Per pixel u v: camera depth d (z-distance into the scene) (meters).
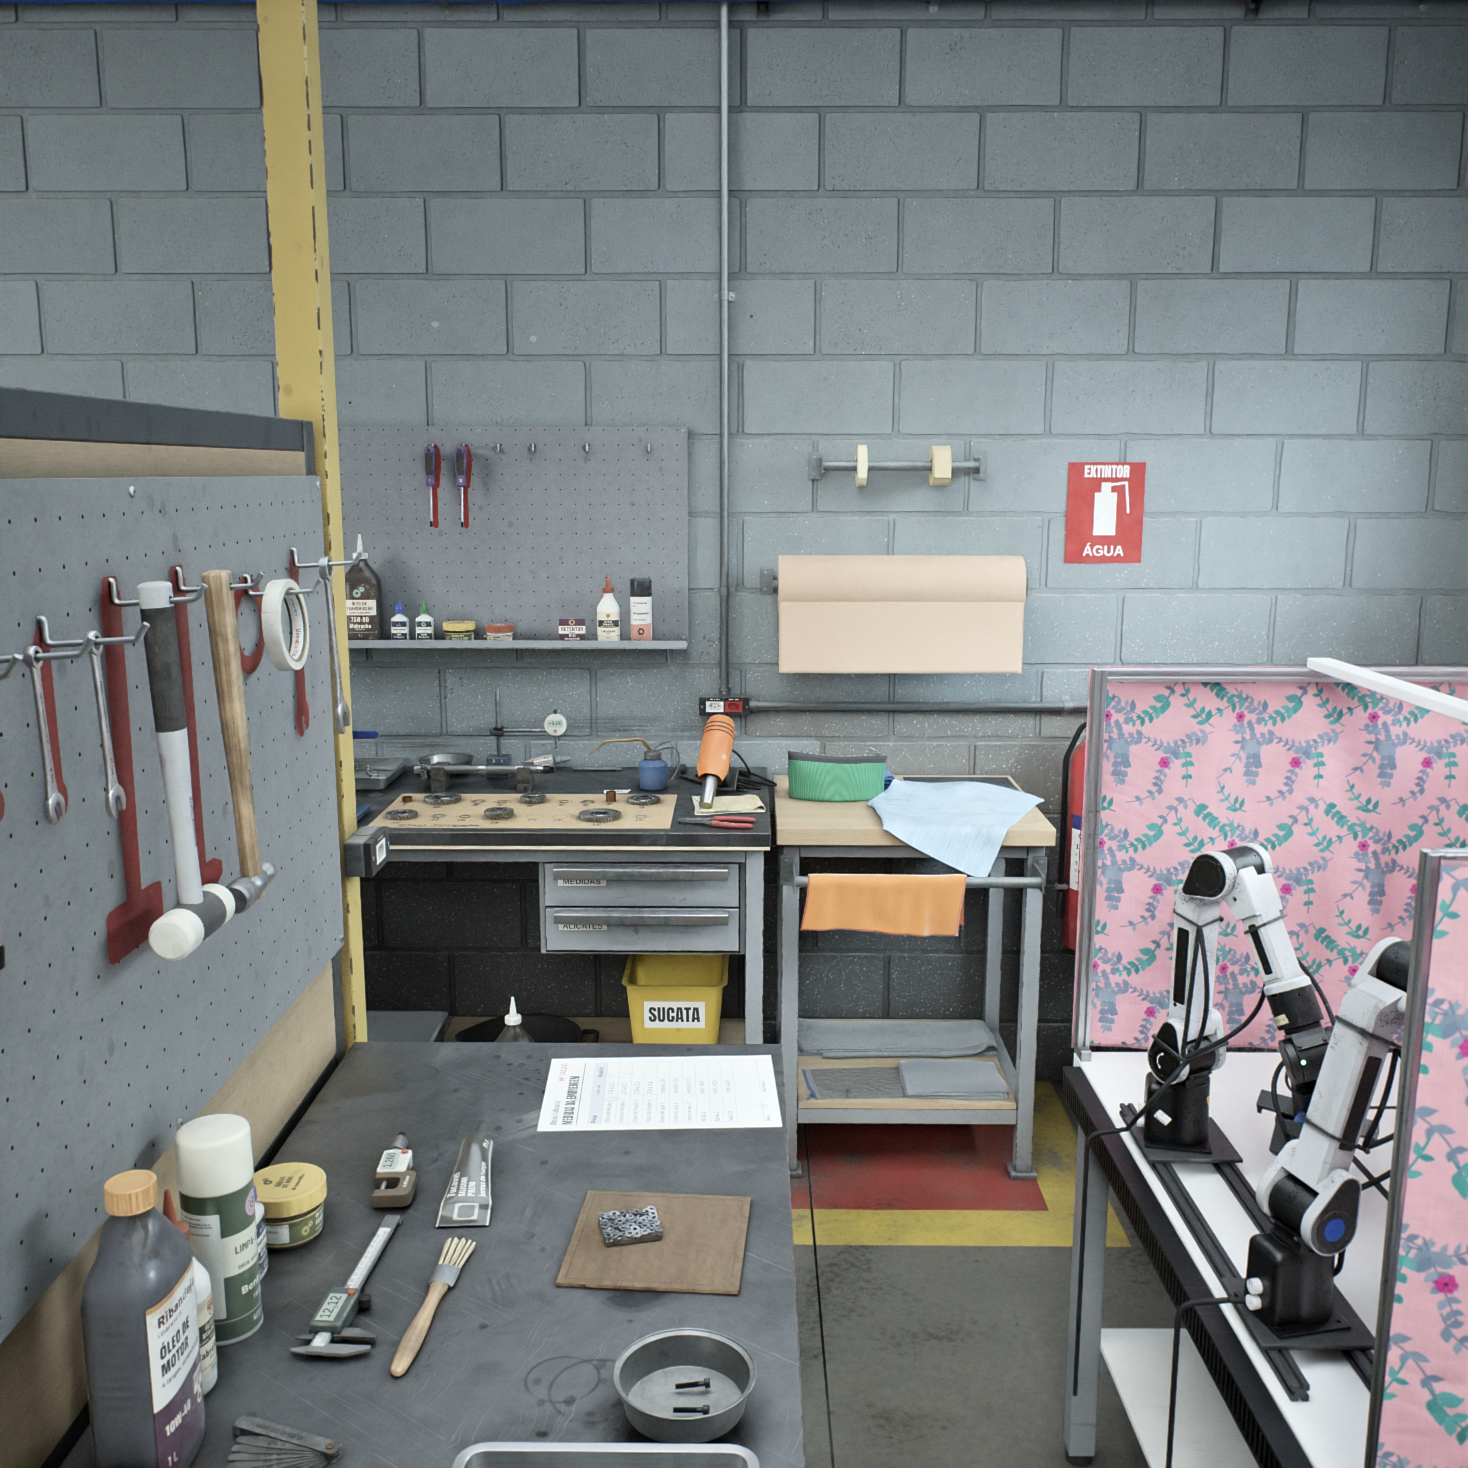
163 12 3.457
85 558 1.143
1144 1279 2.959
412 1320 1.312
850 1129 3.631
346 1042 1.982
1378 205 3.508
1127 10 3.431
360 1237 1.454
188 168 3.525
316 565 1.654
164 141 3.512
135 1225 1.069
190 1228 1.256
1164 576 3.677
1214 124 3.475
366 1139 1.667
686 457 3.615
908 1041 3.701
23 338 3.601
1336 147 3.482
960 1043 3.680
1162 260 3.534
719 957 3.654
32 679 0.980
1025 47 3.450
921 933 3.154
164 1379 1.072
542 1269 1.396
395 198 3.530
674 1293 1.355
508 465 3.624
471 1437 1.153
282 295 1.801
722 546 3.645
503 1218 1.491
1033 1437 2.474
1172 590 3.686
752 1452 1.078
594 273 3.559
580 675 3.741
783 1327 1.301
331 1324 1.278
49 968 1.086
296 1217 1.423
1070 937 3.689
